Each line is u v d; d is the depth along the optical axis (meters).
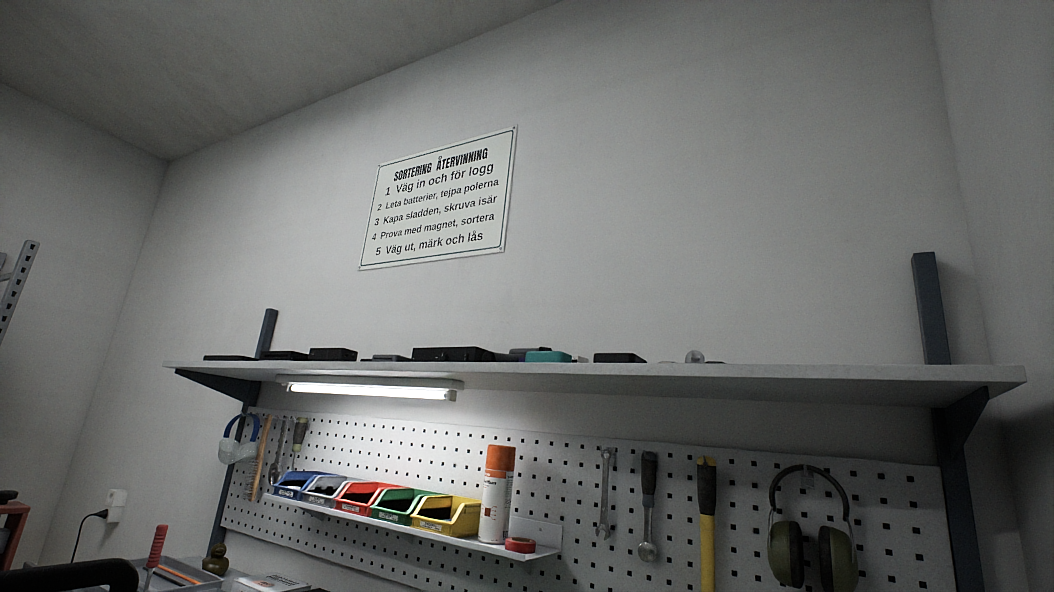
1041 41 0.565
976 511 0.779
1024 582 0.732
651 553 0.938
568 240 1.316
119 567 0.335
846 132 1.038
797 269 1.011
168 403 2.122
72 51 2.052
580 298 1.248
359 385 1.250
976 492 0.785
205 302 2.208
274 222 2.103
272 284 1.976
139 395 2.273
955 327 0.857
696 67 1.268
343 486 1.269
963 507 0.761
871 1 1.090
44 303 2.392
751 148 1.133
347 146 1.985
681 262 1.140
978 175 0.809
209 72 2.095
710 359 1.047
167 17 1.822
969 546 0.746
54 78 2.239
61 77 2.227
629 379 0.841
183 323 2.256
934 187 0.931
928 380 0.605
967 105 0.837
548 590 1.050
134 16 1.833
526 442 1.175
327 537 1.407
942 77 0.972
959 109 0.881
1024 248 0.653
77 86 2.280
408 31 1.774
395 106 1.895
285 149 2.235
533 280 1.337
